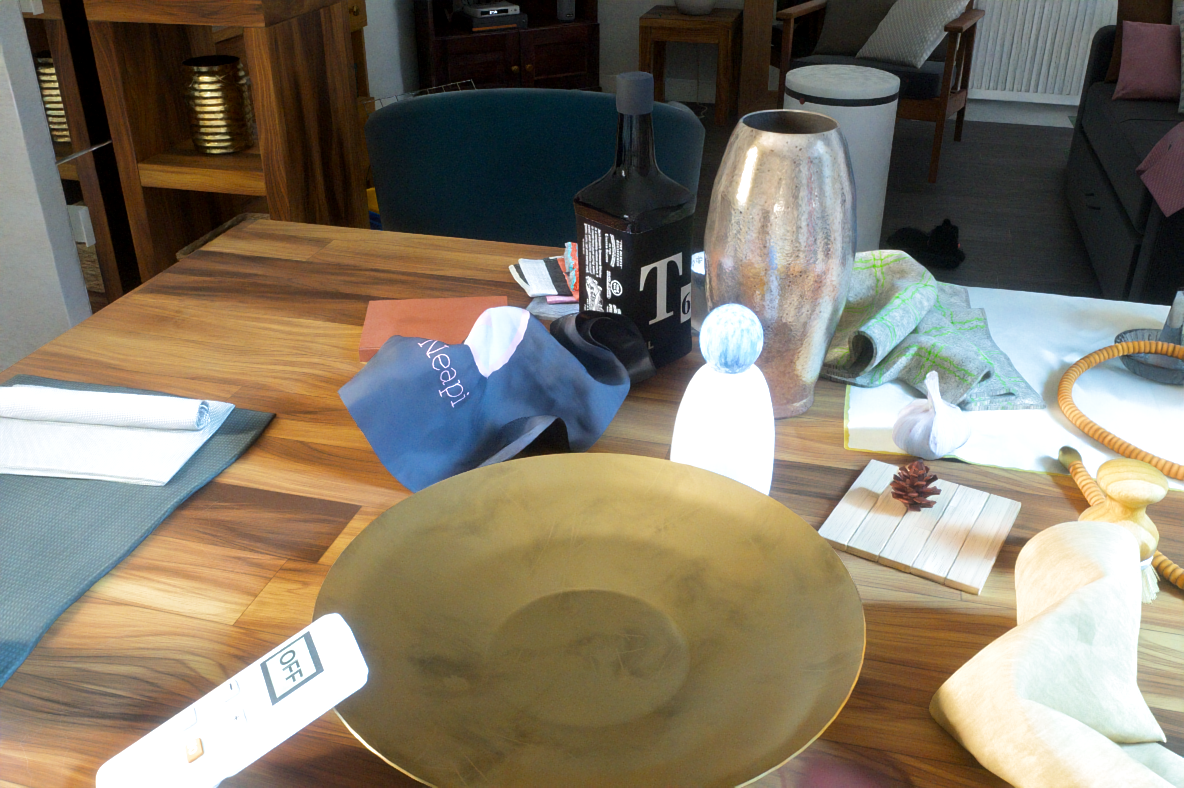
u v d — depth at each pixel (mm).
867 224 2982
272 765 607
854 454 900
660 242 969
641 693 652
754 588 713
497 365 940
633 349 992
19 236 1929
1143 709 607
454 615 703
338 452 902
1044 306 1164
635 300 978
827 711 582
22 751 615
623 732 621
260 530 805
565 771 584
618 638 695
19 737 624
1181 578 736
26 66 1813
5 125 1825
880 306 1081
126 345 1081
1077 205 3522
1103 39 3547
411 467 856
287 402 978
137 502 833
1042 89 4616
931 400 868
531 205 2150
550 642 692
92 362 1048
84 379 1016
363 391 830
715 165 4216
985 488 855
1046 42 4518
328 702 569
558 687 657
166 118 2088
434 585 719
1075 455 866
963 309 1143
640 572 746
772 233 847
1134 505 707
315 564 769
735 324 763
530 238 2188
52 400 921
